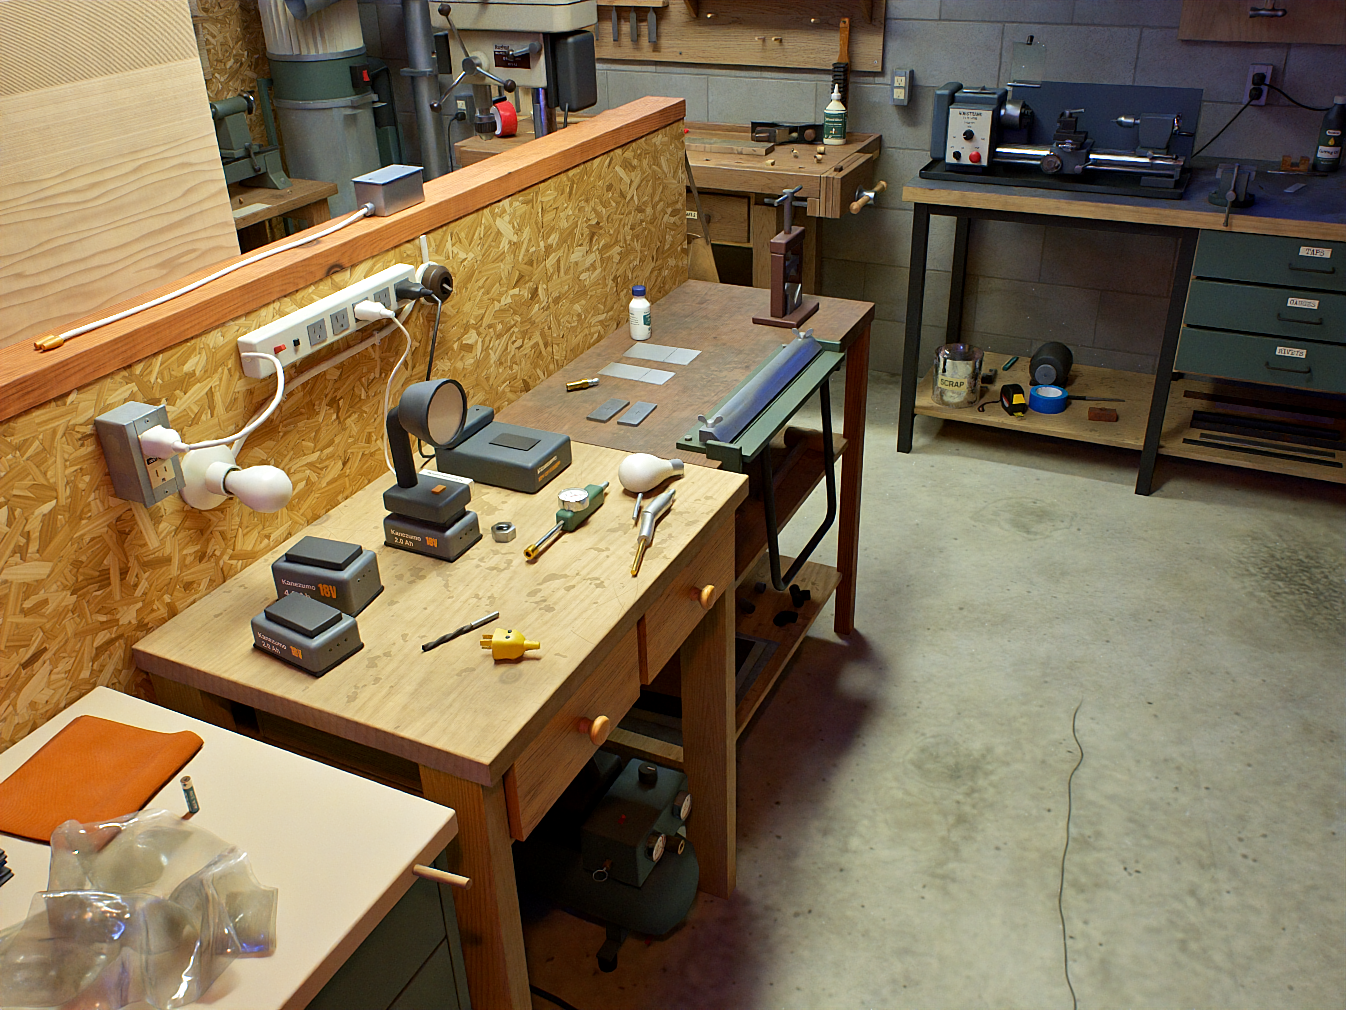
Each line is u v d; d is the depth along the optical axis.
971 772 2.498
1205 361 3.251
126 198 1.442
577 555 1.618
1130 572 3.157
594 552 1.624
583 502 1.668
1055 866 2.264
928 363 4.297
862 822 2.379
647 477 1.736
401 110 4.802
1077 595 3.068
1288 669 2.775
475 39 2.394
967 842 2.324
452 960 1.318
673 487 1.783
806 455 2.619
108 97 1.393
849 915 2.174
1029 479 3.629
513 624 1.478
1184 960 2.068
